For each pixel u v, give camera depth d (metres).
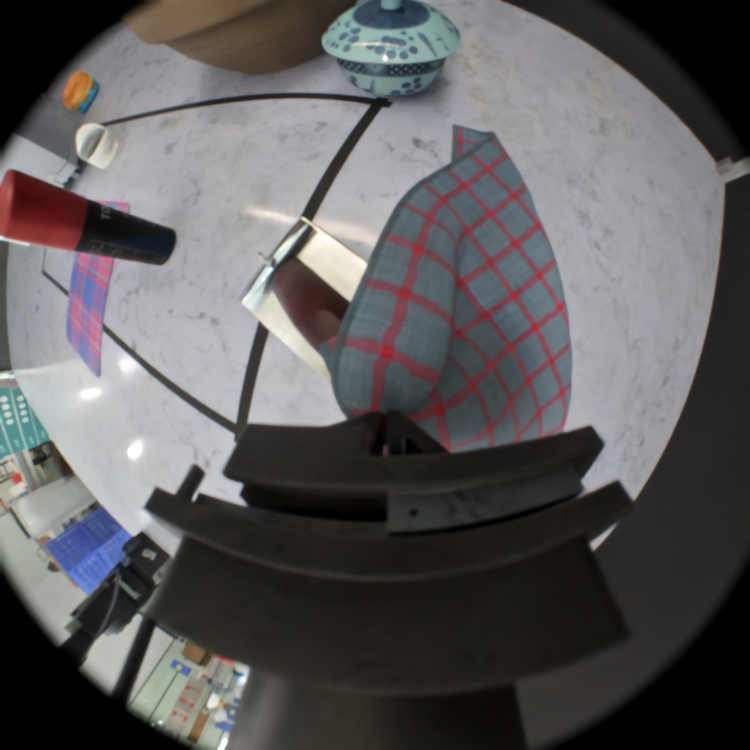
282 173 0.154
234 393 0.185
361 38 0.065
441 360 0.104
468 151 0.129
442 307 0.113
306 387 0.180
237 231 0.164
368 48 0.070
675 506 0.119
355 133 0.145
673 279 0.135
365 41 0.067
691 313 0.137
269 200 0.159
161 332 0.182
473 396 0.119
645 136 0.103
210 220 0.163
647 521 0.146
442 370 0.104
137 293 0.178
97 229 0.076
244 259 0.168
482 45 0.106
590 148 0.123
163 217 0.163
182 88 0.127
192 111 0.137
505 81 0.117
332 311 0.107
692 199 0.107
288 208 0.160
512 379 0.148
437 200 0.135
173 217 0.163
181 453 0.202
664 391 0.158
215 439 0.194
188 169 0.153
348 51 0.073
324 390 0.179
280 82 0.131
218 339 0.179
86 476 0.265
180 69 0.118
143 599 0.158
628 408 0.166
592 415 0.170
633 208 0.129
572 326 0.160
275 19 0.058
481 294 0.160
